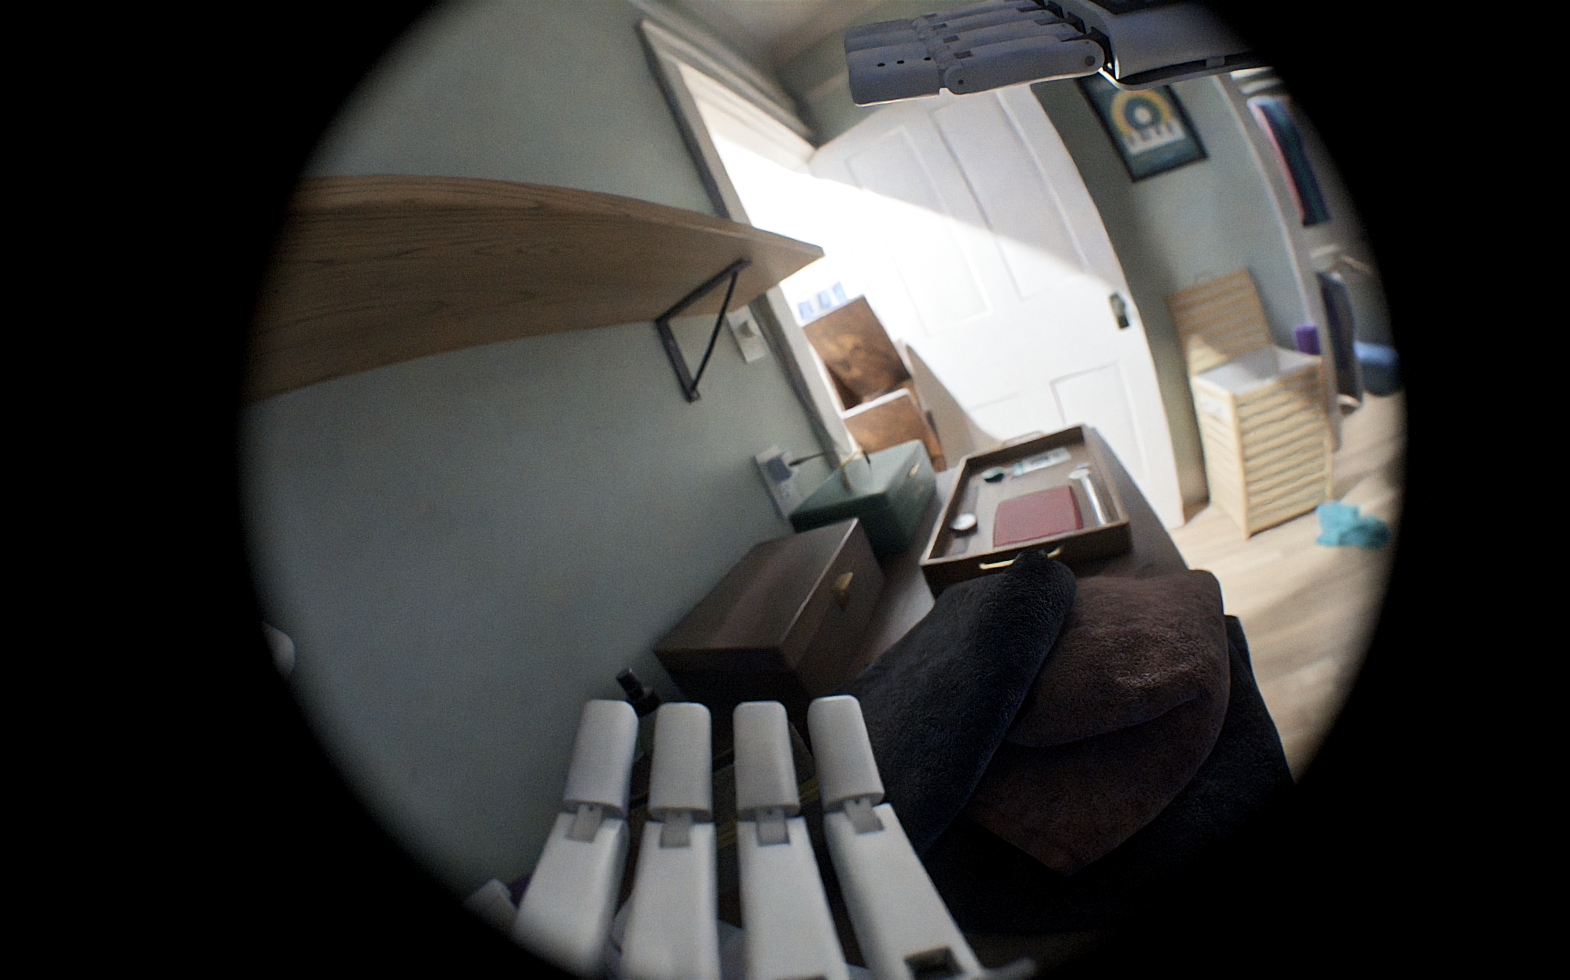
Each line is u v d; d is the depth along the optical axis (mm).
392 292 180
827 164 1546
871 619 407
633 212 277
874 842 62
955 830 143
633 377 496
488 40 354
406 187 130
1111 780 114
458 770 199
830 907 140
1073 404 1432
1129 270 1316
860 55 113
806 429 821
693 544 499
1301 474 901
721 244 405
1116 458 477
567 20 506
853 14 1340
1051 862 97
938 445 1497
